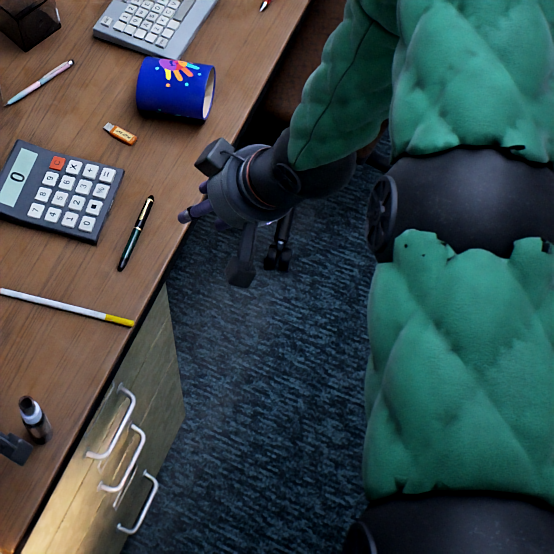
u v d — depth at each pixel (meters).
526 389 0.452
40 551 1.245
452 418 0.458
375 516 0.468
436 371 0.465
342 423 1.854
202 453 1.861
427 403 0.462
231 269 0.987
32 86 1.485
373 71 0.720
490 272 0.473
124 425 1.293
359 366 1.914
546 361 0.460
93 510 1.420
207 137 1.392
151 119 1.426
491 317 0.464
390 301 0.500
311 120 0.806
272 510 1.781
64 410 1.185
